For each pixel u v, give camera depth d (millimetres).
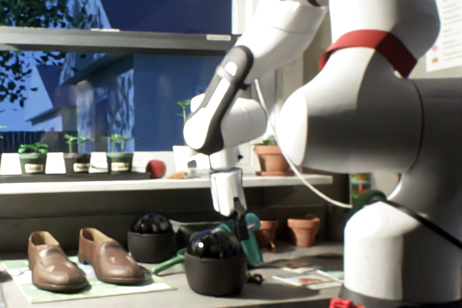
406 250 530
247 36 930
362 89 542
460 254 536
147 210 1547
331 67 585
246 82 947
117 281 1053
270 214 1613
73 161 1363
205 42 1422
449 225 523
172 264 1170
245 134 1057
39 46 1397
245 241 1203
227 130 1030
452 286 531
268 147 1481
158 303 946
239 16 1721
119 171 1394
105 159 1571
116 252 1142
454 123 513
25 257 1370
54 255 1099
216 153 1153
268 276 1134
